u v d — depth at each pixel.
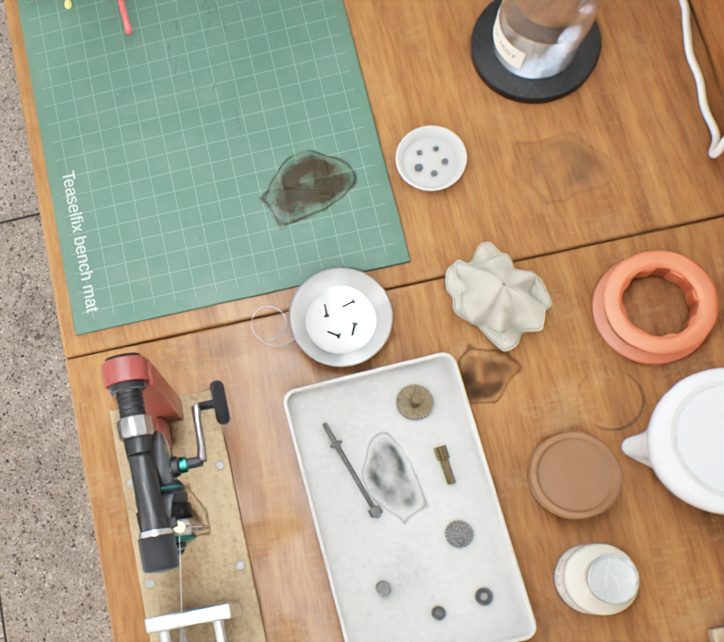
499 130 1.033
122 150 1.087
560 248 0.999
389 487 0.972
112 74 1.107
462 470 0.966
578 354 0.976
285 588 0.971
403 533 0.962
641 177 1.002
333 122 1.058
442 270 1.012
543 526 0.948
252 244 1.044
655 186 0.998
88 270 1.064
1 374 2.005
